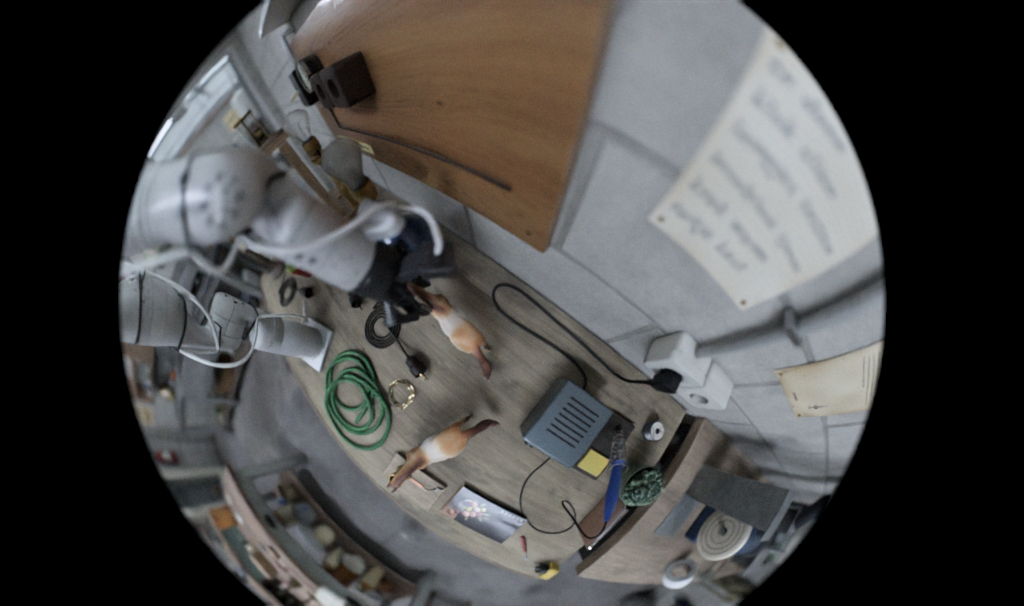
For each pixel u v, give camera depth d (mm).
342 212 552
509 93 126
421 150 263
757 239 86
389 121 245
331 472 957
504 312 498
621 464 283
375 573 465
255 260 1206
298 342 373
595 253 267
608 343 462
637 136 113
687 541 206
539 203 229
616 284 285
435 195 440
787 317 79
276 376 1165
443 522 337
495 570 734
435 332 486
